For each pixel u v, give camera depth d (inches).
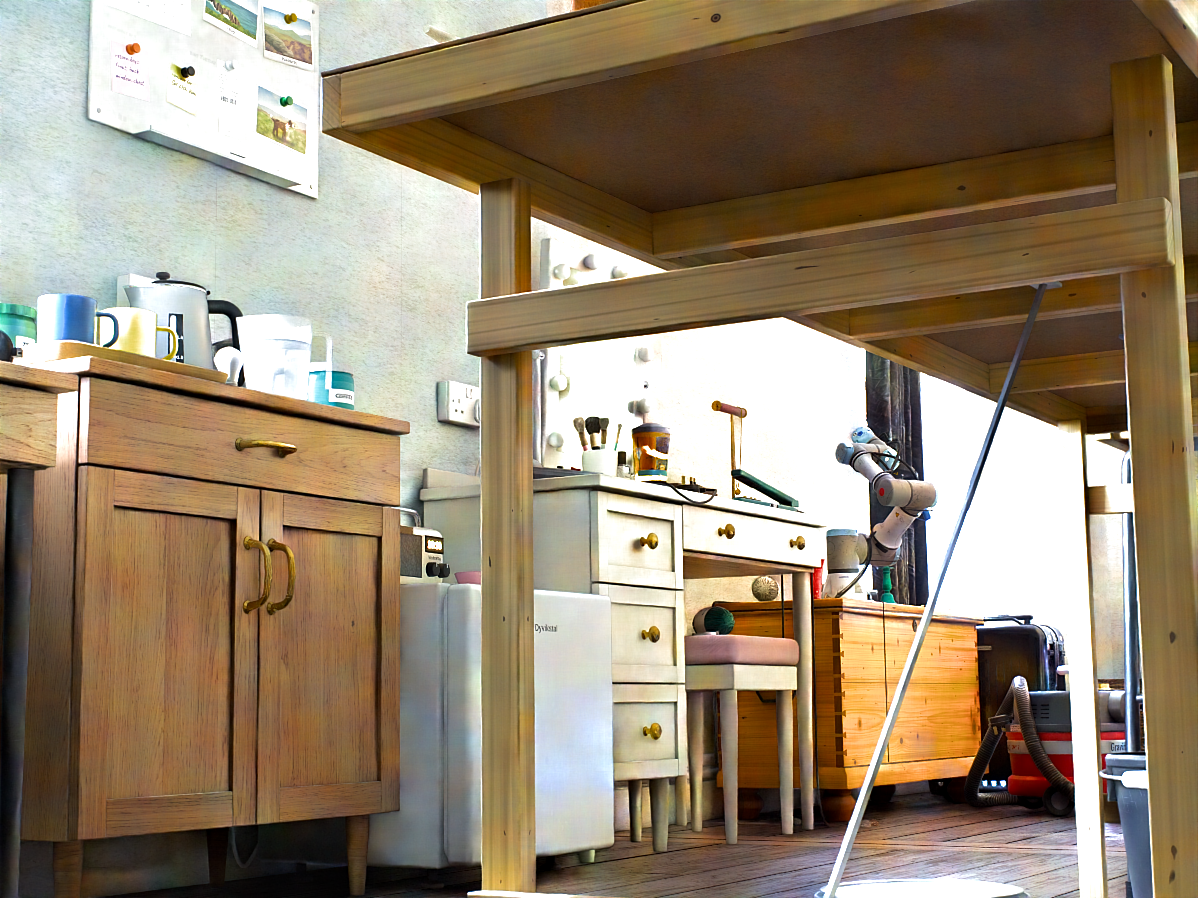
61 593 97.51
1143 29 47.34
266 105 138.24
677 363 192.03
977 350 90.50
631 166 58.83
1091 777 99.69
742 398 204.55
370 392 146.87
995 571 272.80
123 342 104.97
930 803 214.38
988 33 47.49
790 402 215.40
